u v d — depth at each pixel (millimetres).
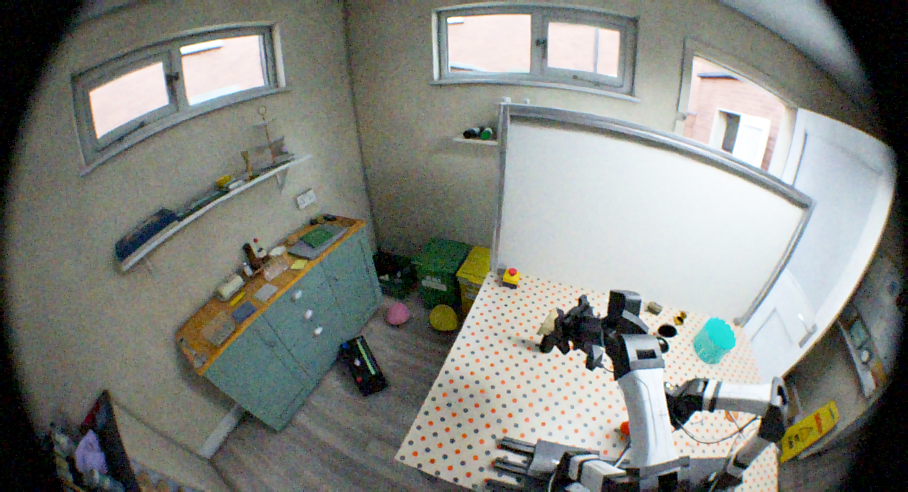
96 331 399
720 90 2187
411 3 1135
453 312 1884
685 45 716
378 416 1390
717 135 2642
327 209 1805
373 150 1918
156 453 473
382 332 1926
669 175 732
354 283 1705
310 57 1217
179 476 495
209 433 979
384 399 1486
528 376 824
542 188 981
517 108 804
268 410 1100
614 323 441
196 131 779
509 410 730
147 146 563
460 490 1037
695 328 886
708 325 809
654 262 941
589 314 513
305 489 960
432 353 1775
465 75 1425
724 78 1987
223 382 834
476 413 729
